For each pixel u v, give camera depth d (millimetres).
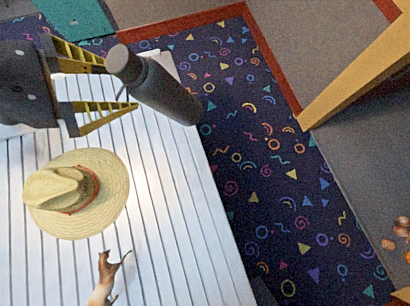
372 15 849
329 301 1250
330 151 1554
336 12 1000
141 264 637
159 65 266
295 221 1392
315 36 1172
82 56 246
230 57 1829
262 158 1532
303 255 1326
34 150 752
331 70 1135
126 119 795
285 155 1541
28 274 636
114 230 667
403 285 1282
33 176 567
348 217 1404
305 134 1597
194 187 714
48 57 222
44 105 196
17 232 665
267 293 980
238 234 1364
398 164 1526
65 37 1772
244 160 1526
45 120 198
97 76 857
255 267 1302
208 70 1781
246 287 619
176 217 682
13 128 761
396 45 799
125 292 614
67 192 558
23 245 653
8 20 1932
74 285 619
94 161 708
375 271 1304
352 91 1046
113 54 233
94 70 260
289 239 1356
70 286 618
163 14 1719
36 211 672
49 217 654
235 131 1600
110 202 672
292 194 1450
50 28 1910
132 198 700
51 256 643
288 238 1358
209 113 1648
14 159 741
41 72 208
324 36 1110
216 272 642
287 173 1498
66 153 739
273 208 1419
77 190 576
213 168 1505
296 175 1493
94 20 1714
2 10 1974
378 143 1578
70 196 574
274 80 1755
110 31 1844
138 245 654
